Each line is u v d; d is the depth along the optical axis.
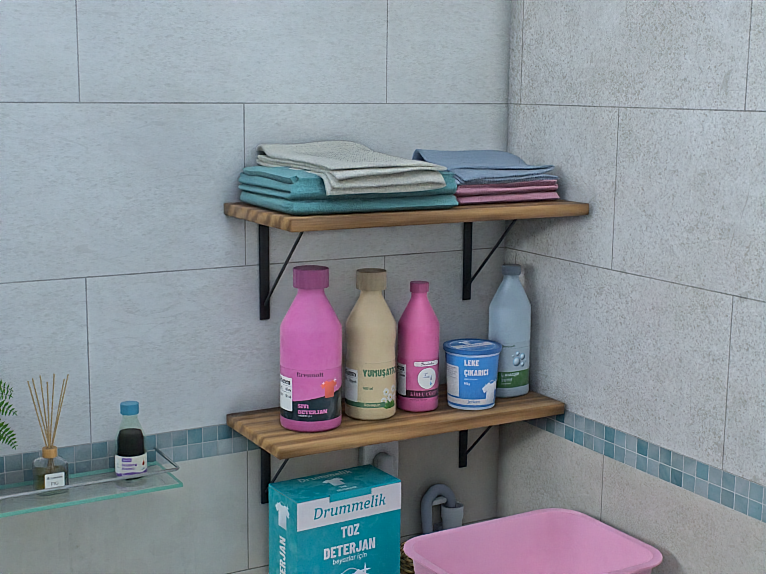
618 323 2.174
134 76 2.021
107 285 2.054
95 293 2.046
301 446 2.023
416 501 2.459
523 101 2.375
